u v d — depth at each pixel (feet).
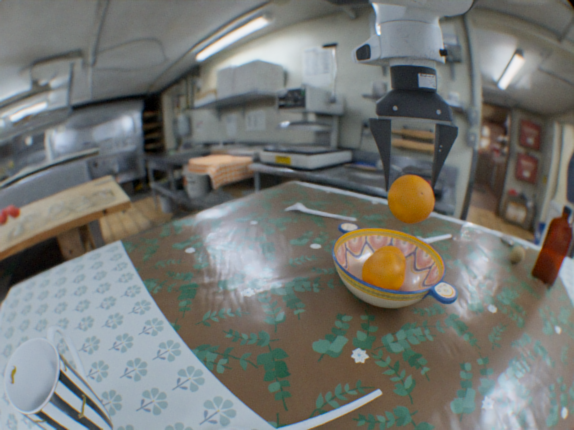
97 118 9.690
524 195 7.654
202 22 4.134
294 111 4.171
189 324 1.013
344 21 3.850
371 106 4.381
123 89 8.748
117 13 2.368
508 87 4.766
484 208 10.577
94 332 0.834
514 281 1.059
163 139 13.021
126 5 2.235
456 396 0.525
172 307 1.115
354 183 3.275
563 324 0.473
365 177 3.619
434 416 0.483
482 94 7.371
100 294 1.123
